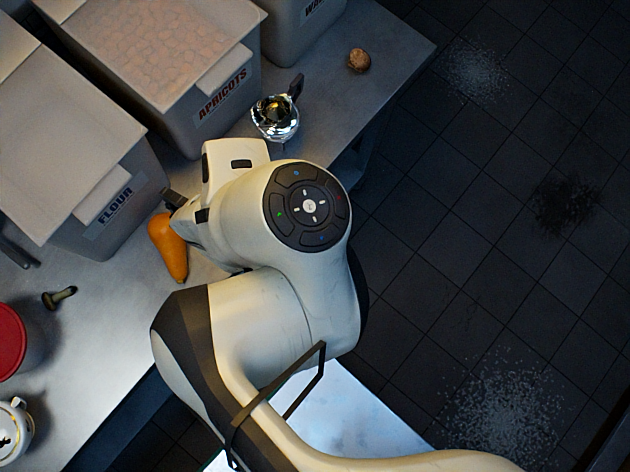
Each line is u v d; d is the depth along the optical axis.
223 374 0.387
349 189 1.716
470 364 1.821
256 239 0.412
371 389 1.793
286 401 0.944
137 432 1.548
